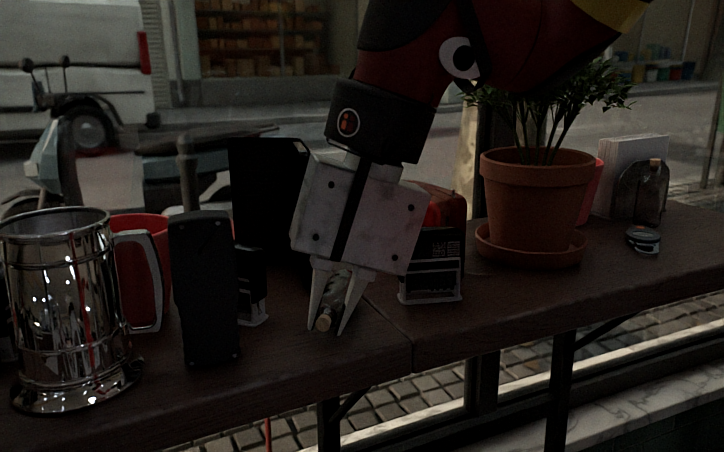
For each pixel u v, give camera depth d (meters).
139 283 0.607
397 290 0.709
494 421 1.096
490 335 0.636
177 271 0.517
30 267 0.459
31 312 0.470
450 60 0.496
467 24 0.488
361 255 0.553
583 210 0.932
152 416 0.486
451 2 0.484
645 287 0.731
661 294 0.749
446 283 0.677
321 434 0.930
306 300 0.684
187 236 0.511
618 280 0.738
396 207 0.547
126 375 0.519
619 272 0.762
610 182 0.965
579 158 0.816
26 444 0.453
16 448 0.450
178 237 0.509
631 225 0.948
